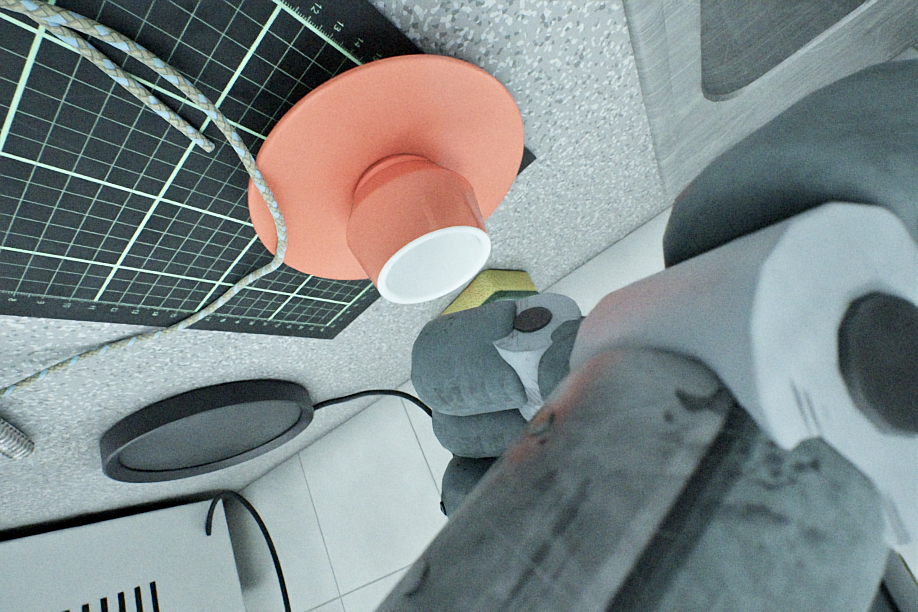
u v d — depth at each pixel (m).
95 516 0.514
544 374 0.072
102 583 0.468
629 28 0.223
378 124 0.190
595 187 0.347
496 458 0.107
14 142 0.150
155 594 0.499
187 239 0.217
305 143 0.180
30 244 0.185
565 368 0.069
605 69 0.242
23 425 0.299
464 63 0.177
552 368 0.070
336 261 0.257
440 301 0.406
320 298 0.312
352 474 0.582
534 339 0.074
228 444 0.448
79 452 0.365
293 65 0.167
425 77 0.176
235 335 0.314
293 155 0.183
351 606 0.550
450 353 0.081
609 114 0.277
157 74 0.151
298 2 0.150
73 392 0.291
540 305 0.082
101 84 0.146
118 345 0.263
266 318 0.305
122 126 0.160
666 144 0.328
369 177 0.207
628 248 0.452
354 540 0.564
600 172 0.331
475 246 0.218
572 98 0.251
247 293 0.273
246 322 0.299
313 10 0.154
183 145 0.176
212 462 0.477
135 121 0.161
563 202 0.346
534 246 0.390
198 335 0.295
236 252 0.239
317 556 0.589
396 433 0.557
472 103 0.199
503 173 0.250
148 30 0.139
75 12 0.128
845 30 0.301
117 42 0.134
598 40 0.223
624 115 0.284
